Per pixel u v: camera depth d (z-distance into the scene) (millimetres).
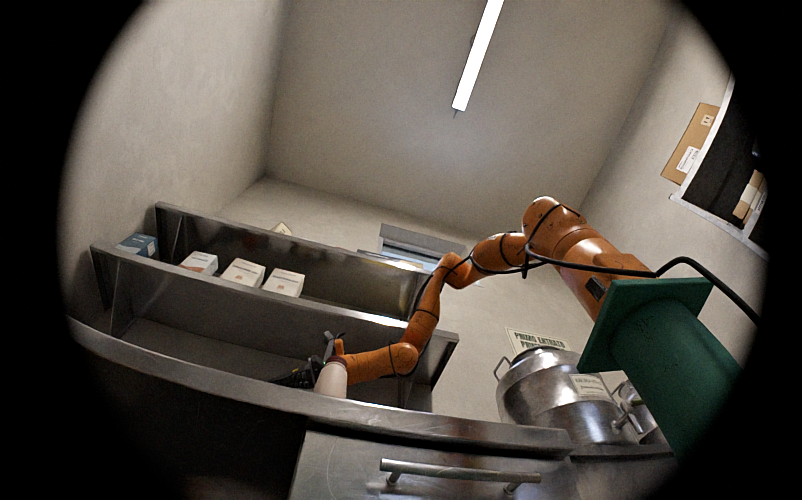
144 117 1004
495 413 1180
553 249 501
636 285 308
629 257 403
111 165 906
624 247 2071
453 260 936
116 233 1010
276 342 1089
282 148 2396
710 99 1577
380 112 2293
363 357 762
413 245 2452
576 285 428
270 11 1693
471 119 2328
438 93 2240
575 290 433
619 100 2263
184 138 1293
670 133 1868
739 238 927
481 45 2019
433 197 2610
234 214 1846
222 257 1338
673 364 257
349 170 2490
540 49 2105
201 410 392
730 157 1170
